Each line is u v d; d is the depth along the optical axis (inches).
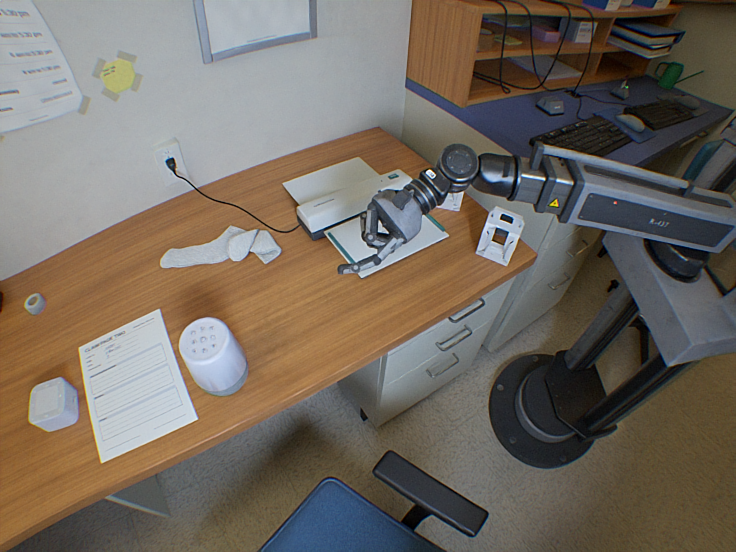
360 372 44.19
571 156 22.68
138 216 38.08
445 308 31.60
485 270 34.31
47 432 22.83
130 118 31.11
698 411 53.64
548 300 57.73
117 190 35.21
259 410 25.73
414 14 39.39
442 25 36.96
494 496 47.47
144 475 22.65
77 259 34.04
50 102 25.40
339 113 45.25
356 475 49.56
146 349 28.14
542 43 43.30
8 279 32.05
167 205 39.16
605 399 43.91
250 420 25.49
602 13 41.64
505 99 44.10
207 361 22.14
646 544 41.35
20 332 28.13
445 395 57.36
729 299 23.70
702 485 45.97
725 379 57.48
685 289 25.09
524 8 34.60
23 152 26.53
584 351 49.27
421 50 41.75
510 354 61.91
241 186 41.12
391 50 42.33
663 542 41.45
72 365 26.62
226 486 47.44
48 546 39.41
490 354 61.90
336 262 34.41
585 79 51.97
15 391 24.59
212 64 32.39
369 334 29.90
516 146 37.15
